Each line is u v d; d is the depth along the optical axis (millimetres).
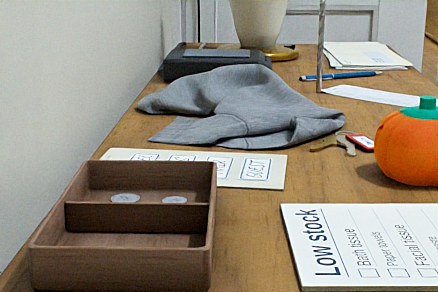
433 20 7046
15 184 524
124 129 732
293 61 1134
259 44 1147
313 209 508
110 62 852
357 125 751
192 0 1449
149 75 1160
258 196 545
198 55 962
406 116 573
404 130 562
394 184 572
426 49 6511
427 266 421
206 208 464
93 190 545
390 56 1146
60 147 642
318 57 892
